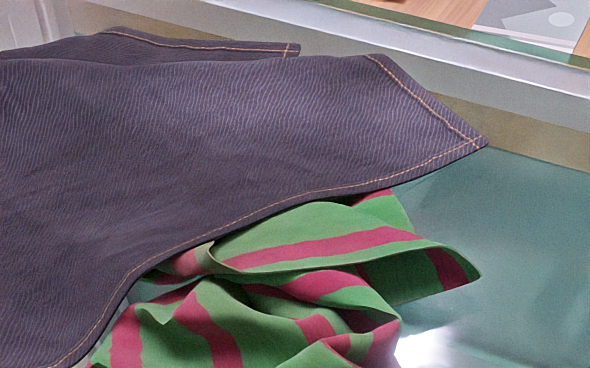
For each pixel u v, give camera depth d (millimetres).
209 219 625
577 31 819
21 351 599
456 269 604
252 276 592
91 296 610
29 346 602
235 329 572
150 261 600
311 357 542
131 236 630
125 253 615
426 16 847
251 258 596
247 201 631
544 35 819
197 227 621
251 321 566
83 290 618
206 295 577
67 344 599
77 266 631
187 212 635
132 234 632
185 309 574
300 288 583
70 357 592
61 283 628
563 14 833
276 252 597
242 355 574
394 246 593
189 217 631
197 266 592
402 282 608
